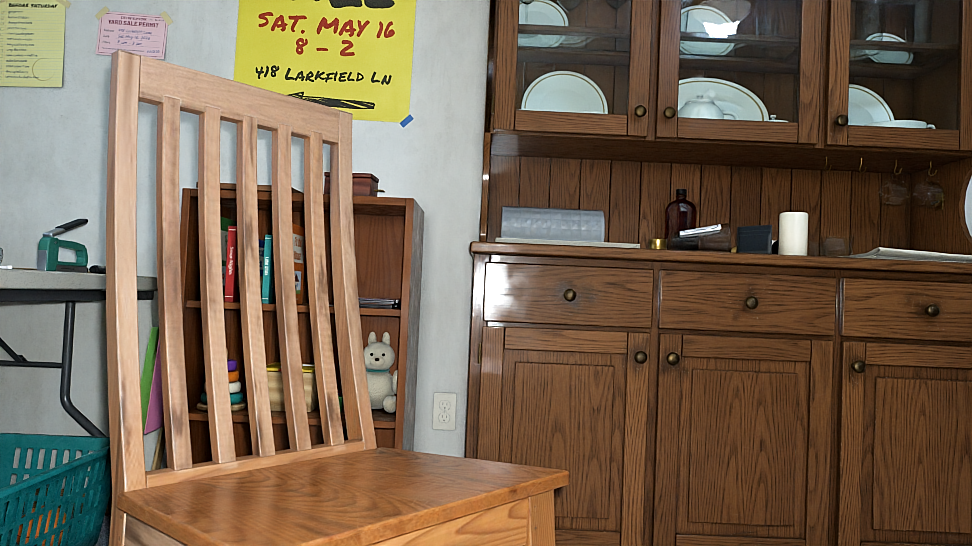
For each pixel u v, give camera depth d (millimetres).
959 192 1930
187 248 1832
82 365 2137
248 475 973
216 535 679
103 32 2170
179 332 998
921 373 1724
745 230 1769
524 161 2141
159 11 2175
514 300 1708
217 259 1065
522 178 2139
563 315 1709
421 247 2100
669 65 1843
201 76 1078
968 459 1711
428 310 2154
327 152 2167
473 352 1723
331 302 2132
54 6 2171
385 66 2177
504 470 974
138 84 1007
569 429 1702
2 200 2150
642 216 2139
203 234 1061
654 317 1731
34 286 1465
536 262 1733
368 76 2175
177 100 1048
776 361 1721
